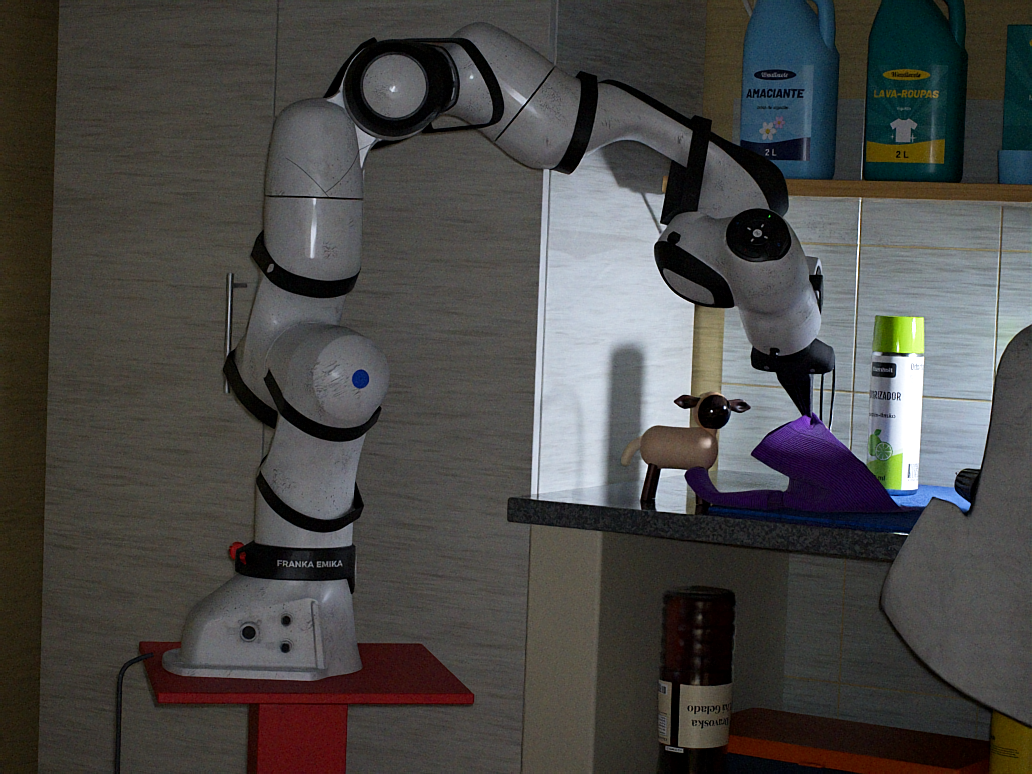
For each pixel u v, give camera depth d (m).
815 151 3.331
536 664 3.106
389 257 3.328
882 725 3.480
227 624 2.817
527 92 2.817
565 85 2.837
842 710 3.509
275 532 2.834
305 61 3.385
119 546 3.569
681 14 3.503
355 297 3.356
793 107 3.331
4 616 3.670
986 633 2.761
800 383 3.009
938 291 3.421
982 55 3.381
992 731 3.028
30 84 3.647
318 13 3.373
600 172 3.331
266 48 3.417
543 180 3.209
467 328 3.271
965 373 3.405
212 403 3.479
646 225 3.452
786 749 3.141
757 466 3.563
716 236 2.817
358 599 3.368
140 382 3.541
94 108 3.568
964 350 3.405
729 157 2.894
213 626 2.816
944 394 3.421
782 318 2.856
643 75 3.418
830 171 3.358
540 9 3.203
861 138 3.470
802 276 2.824
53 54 3.685
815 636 3.526
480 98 2.823
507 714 3.258
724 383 3.587
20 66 3.626
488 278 3.253
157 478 3.531
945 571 2.781
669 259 2.859
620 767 3.136
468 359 3.272
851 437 3.492
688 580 3.266
